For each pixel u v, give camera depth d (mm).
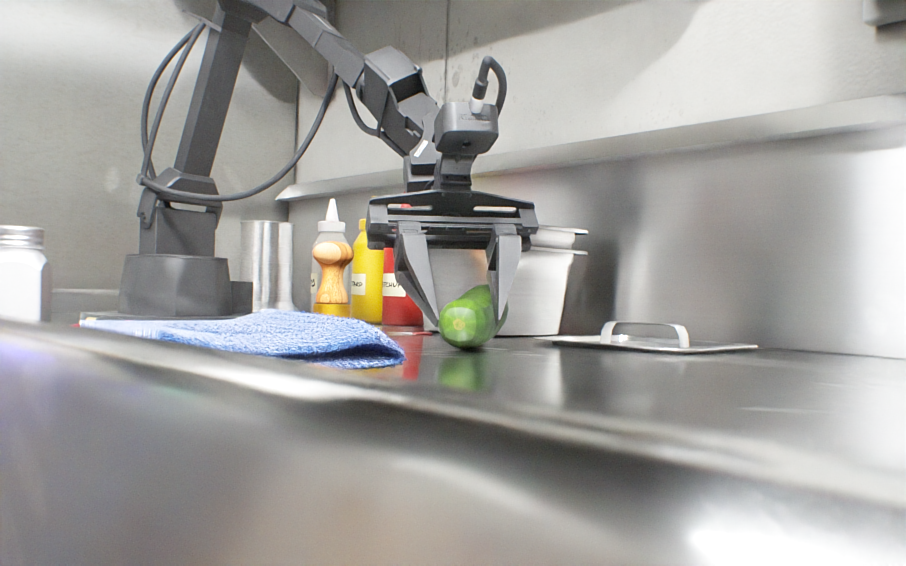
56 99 1222
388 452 88
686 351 696
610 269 947
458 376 448
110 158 1279
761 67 839
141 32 1306
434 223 684
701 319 858
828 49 788
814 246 770
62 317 1023
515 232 690
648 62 941
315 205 1421
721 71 872
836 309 754
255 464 106
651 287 904
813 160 771
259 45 1452
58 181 1227
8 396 197
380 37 1328
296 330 480
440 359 558
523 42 1089
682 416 321
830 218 759
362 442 92
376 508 86
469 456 80
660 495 64
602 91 990
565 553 67
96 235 1268
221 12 925
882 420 327
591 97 1003
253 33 1443
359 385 105
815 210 769
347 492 90
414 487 83
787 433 287
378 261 1134
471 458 80
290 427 103
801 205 779
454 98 1191
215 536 114
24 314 717
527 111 1083
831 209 758
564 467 72
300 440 100
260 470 105
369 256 1131
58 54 1222
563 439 76
